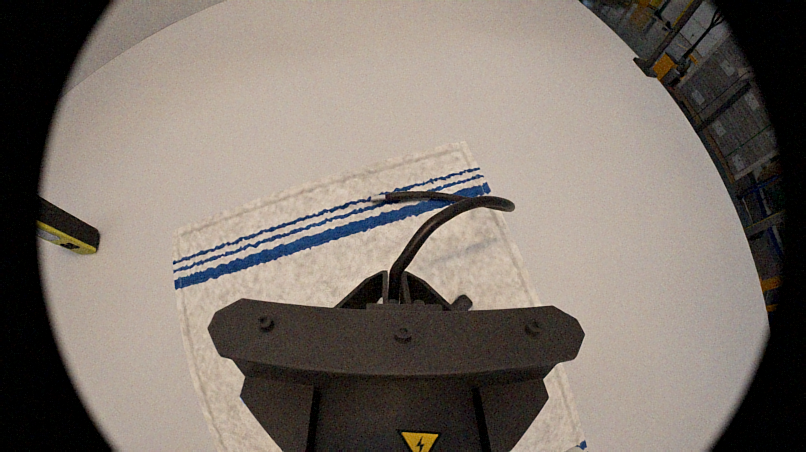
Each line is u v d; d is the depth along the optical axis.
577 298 0.244
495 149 0.295
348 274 0.231
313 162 0.267
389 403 0.067
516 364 0.064
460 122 0.304
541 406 0.080
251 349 0.059
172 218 0.229
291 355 0.061
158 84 0.299
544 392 0.085
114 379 0.154
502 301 0.235
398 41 0.353
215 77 0.306
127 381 0.158
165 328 0.190
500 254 0.250
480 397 0.085
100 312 0.176
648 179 0.318
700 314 0.249
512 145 0.300
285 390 0.079
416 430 0.061
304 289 0.222
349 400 0.070
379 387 0.072
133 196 0.231
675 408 0.199
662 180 0.324
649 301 0.250
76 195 0.216
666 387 0.210
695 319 0.246
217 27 0.358
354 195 0.257
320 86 0.306
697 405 0.198
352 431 0.061
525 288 0.241
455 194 0.267
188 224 0.228
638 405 0.203
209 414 0.168
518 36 0.401
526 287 0.241
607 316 0.239
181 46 0.337
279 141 0.273
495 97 0.327
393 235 0.247
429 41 0.360
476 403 0.087
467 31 0.384
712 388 0.207
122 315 0.183
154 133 0.264
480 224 0.259
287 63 0.320
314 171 0.264
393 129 0.291
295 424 0.069
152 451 0.136
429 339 0.070
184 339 0.189
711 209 0.327
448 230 0.254
